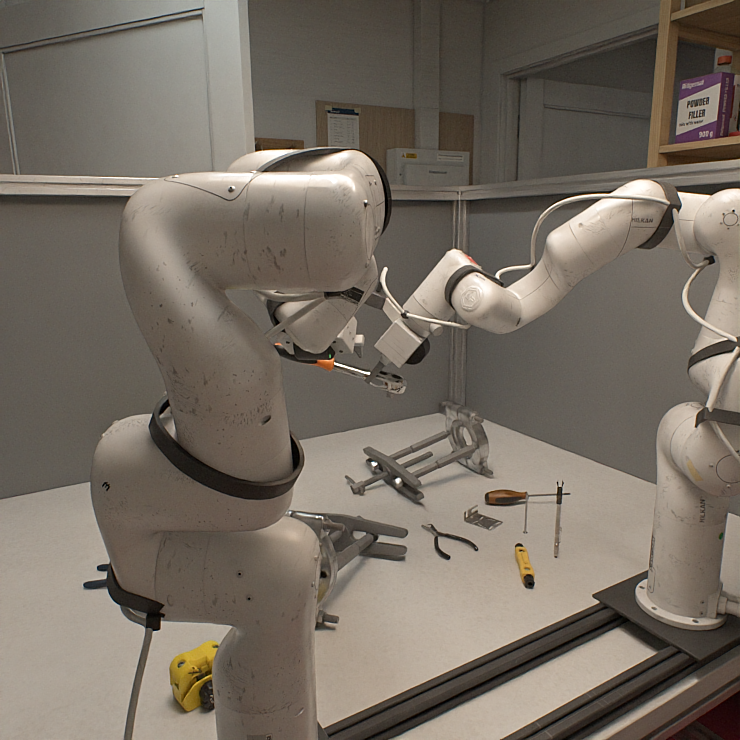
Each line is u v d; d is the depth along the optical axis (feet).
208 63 5.323
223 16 5.169
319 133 8.535
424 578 3.592
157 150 5.792
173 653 2.985
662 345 4.642
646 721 2.597
